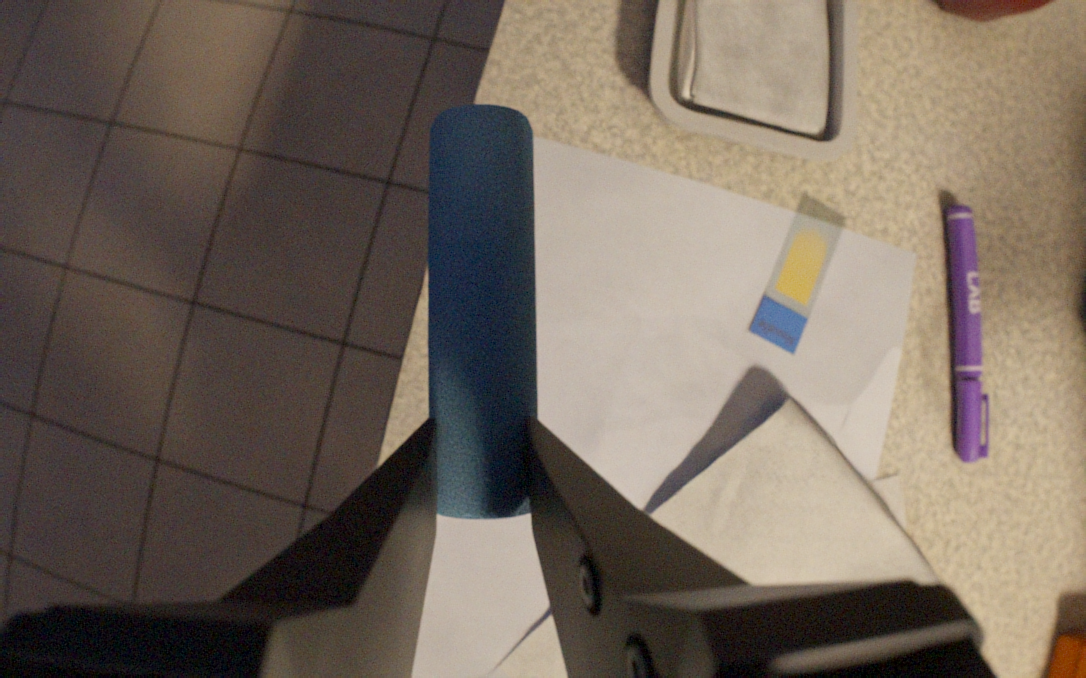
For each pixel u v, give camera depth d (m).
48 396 1.083
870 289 0.300
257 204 1.135
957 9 0.296
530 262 0.128
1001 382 0.303
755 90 0.279
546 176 0.293
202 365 1.110
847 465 0.270
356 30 1.168
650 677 0.061
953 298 0.299
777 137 0.271
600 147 0.296
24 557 1.058
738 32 0.281
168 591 1.077
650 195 0.296
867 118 0.307
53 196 1.108
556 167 0.294
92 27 1.133
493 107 0.125
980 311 0.290
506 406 0.120
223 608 0.057
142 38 1.140
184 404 1.103
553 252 0.291
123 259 1.111
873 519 0.264
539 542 0.111
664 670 0.058
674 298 0.293
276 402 1.115
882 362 0.298
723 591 0.066
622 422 0.288
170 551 1.082
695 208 0.297
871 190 0.304
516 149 0.127
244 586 0.070
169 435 1.097
